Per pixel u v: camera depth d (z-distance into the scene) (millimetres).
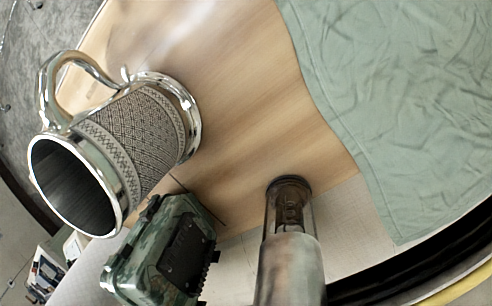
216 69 184
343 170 212
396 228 190
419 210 178
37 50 1136
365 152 198
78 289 204
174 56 183
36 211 2035
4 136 1644
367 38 152
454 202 164
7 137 1637
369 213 200
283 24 159
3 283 1217
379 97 172
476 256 161
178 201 223
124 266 155
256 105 195
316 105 185
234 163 226
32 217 1955
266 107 194
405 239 193
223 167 230
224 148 220
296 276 121
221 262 285
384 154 194
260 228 263
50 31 1062
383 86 167
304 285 116
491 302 173
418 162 178
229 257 279
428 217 177
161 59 186
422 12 130
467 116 150
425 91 161
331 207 220
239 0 155
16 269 1455
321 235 223
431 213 175
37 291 1368
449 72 146
